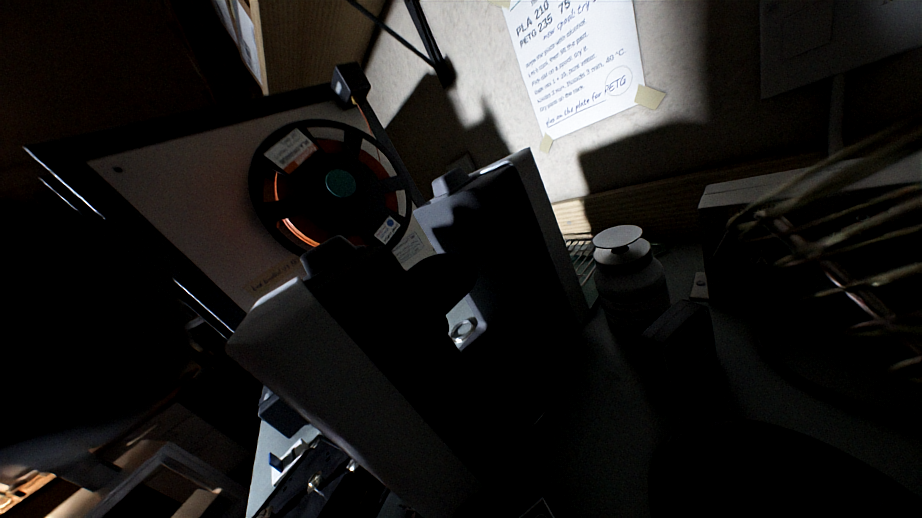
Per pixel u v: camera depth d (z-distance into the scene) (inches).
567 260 9.45
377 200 14.19
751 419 6.44
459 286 7.87
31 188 62.33
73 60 45.67
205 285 11.91
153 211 10.93
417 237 19.03
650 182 13.29
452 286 7.68
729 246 7.35
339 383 4.52
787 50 8.25
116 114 60.51
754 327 7.89
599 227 16.30
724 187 8.37
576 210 16.69
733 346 8.03
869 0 7.00
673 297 10.65
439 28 16.43
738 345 7.99
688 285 10.81
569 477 7.18
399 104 23.52
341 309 4.60
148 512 59.63
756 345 7.76
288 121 13.96
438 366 5.94
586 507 6.50
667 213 13.18
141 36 47.74
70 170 9.61
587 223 16.72
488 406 6.99
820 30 7.69
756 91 9.47
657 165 12.91
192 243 11.66
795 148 9.65
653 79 11.14
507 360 9.79
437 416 5.93
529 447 8.34
